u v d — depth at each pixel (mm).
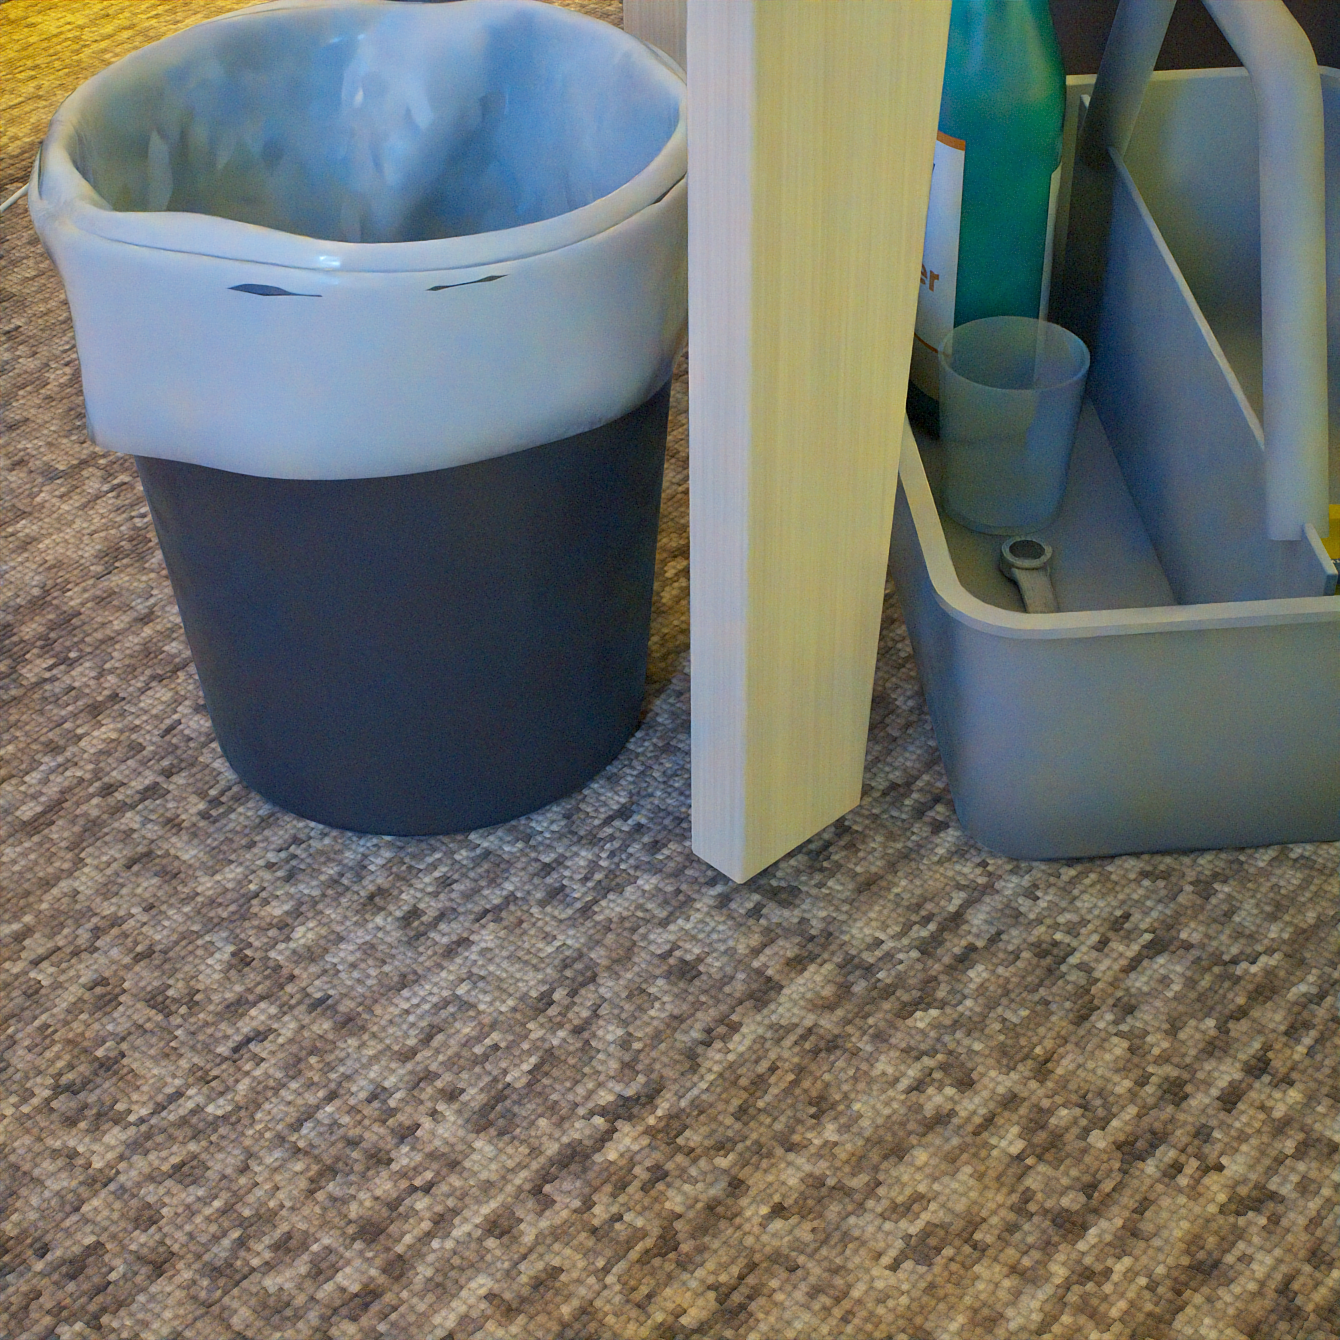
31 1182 755
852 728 834
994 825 851
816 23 660
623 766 909
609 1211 742
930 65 703
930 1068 786
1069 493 1044
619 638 868
